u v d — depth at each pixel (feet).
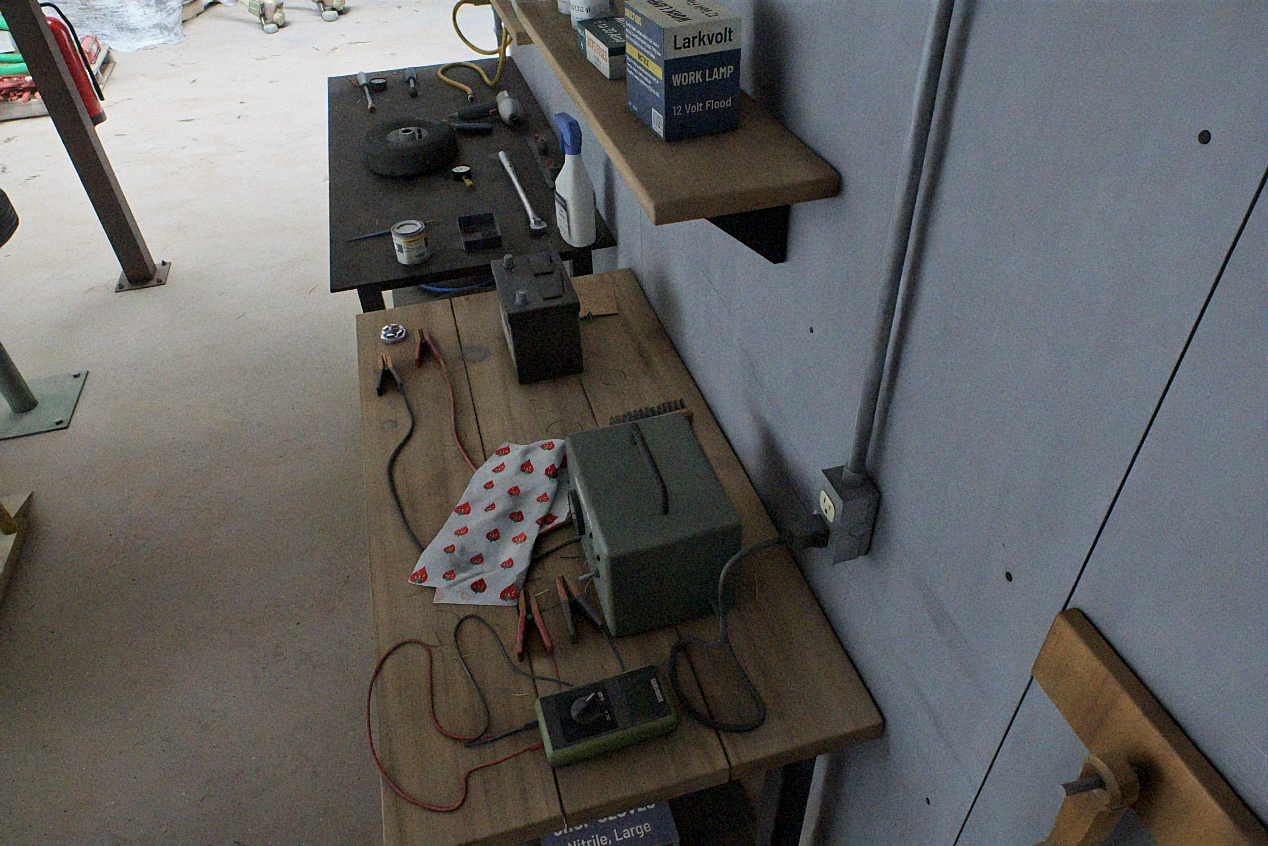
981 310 2.269
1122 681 1.954
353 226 6.873
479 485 4.490
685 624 3.787
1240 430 1.580
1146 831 2.049
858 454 2.970
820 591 3.831
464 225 6.774
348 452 9.049
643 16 2.998
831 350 3.218
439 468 4.627
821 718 3.416
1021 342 2.136
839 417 3.268
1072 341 1.960
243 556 7.967
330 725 6.596
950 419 2.520
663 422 3.993
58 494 8.701
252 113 17.036
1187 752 1.819
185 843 5.936
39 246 12.924
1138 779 1.942
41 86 10.199
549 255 5.200
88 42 18.842
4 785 6.309
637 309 5.784
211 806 6.133
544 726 3.303
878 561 3.188
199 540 8.143
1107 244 1.801
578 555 4.118
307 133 16.108
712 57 2.982
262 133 16.185
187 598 7.605
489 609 3.887
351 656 7.076
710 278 4.471
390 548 4.193
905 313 2.647
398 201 7.201
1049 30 1.839
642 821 5.061
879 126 2.577
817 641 3.696
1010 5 1.938
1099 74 1.732
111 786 6.275
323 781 6.250
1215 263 1.561
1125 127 1.696
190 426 9.475
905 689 3.182
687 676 3.584
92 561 7.983
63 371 10.373
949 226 2.333
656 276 5.565
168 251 12.662
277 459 9.001
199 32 21.681
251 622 7.378
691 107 3.066
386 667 3.668
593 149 6.691
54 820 6.093
